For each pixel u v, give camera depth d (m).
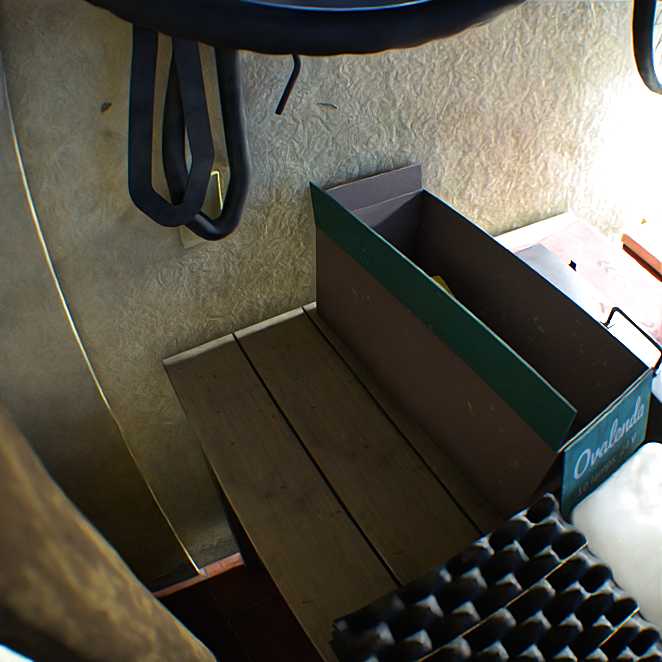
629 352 0.692
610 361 0.733
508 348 0.573
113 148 0.652
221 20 0.379
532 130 1.063
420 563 0.681
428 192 0.964
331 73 0.751
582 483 0.623
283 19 0.399
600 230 1.522
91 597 0.174
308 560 0.684
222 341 0.968
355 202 0.904
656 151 1.426
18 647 0.142
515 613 0.478
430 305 0.680
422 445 0.820
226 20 0.380
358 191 0.897
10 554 0.125
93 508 1.072
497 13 0.451
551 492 0.742
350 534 0.714
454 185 1.054
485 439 0.697
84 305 0.785
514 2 0.443
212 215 0.805
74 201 0.668
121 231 0.744
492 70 0.896
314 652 1.380
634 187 1.482
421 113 0.889
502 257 0.864
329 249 0.875
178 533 1.361
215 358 0.939
